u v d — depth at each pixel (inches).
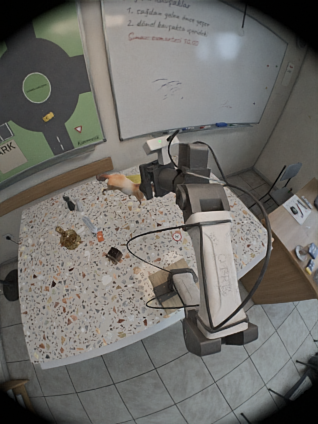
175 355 35.63
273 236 30.28
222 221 7.63
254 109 45.49
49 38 11.60
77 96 23.18
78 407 22.27
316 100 33.60
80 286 22.14
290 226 29.85
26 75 14.71
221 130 49.98
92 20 12.20
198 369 32.29
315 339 29.52
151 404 25.37
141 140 40.49
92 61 19.02
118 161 42.91
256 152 75.33
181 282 14.96
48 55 14.04
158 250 26.24
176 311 20.16
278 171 71.59
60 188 39.22
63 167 35.30
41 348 15.15
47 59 14.54
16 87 15.24
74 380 28.47
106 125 32.22
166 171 12.85
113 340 17.44
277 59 26.93
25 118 20.73
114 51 18.66
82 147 33.14
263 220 31.34
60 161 30.60
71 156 31.18
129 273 23.79
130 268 24.30
